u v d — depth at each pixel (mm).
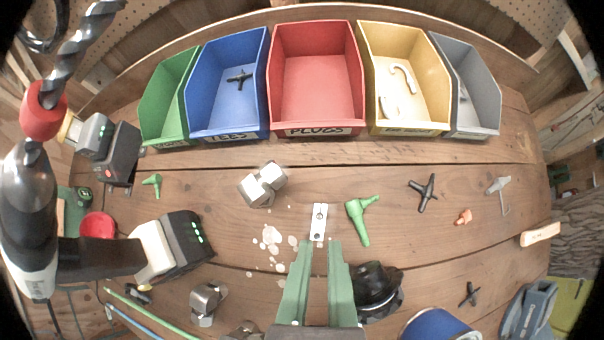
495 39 181
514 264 133
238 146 254
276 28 214
